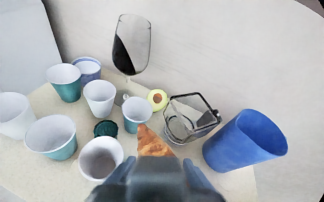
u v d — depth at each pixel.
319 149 0.436
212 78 0.395
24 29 0.368
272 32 0.279
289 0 0.240
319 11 0.233
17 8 0.333
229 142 0.290
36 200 0.240
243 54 0.325
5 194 0.718
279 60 0.308
